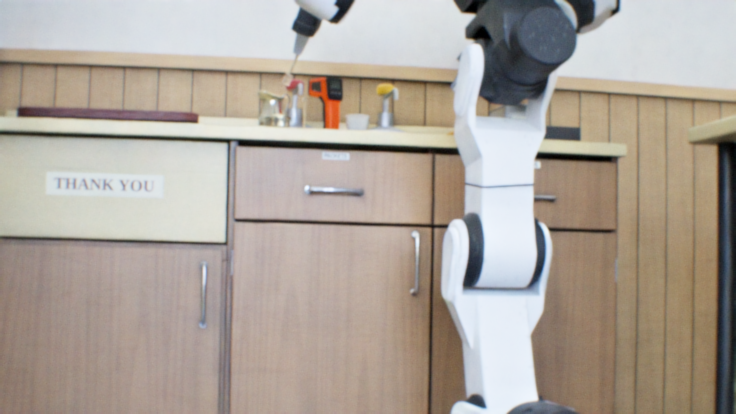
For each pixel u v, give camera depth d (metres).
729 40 3.169
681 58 3.135
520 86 1.956
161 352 2.311
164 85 2.843
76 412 2.269
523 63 1.867
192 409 2.316
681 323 3.080
